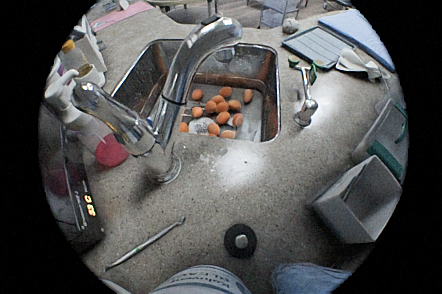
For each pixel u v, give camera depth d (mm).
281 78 460
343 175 287
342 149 343
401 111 306
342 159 331
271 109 495
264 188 305
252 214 282
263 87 678
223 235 265
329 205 228
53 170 209
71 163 272
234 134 580
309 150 343
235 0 3097
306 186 305
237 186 307
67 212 194
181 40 585
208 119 642
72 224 191
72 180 248
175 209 287
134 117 188
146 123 210
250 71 649
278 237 262
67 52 332
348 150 342
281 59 507
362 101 418
